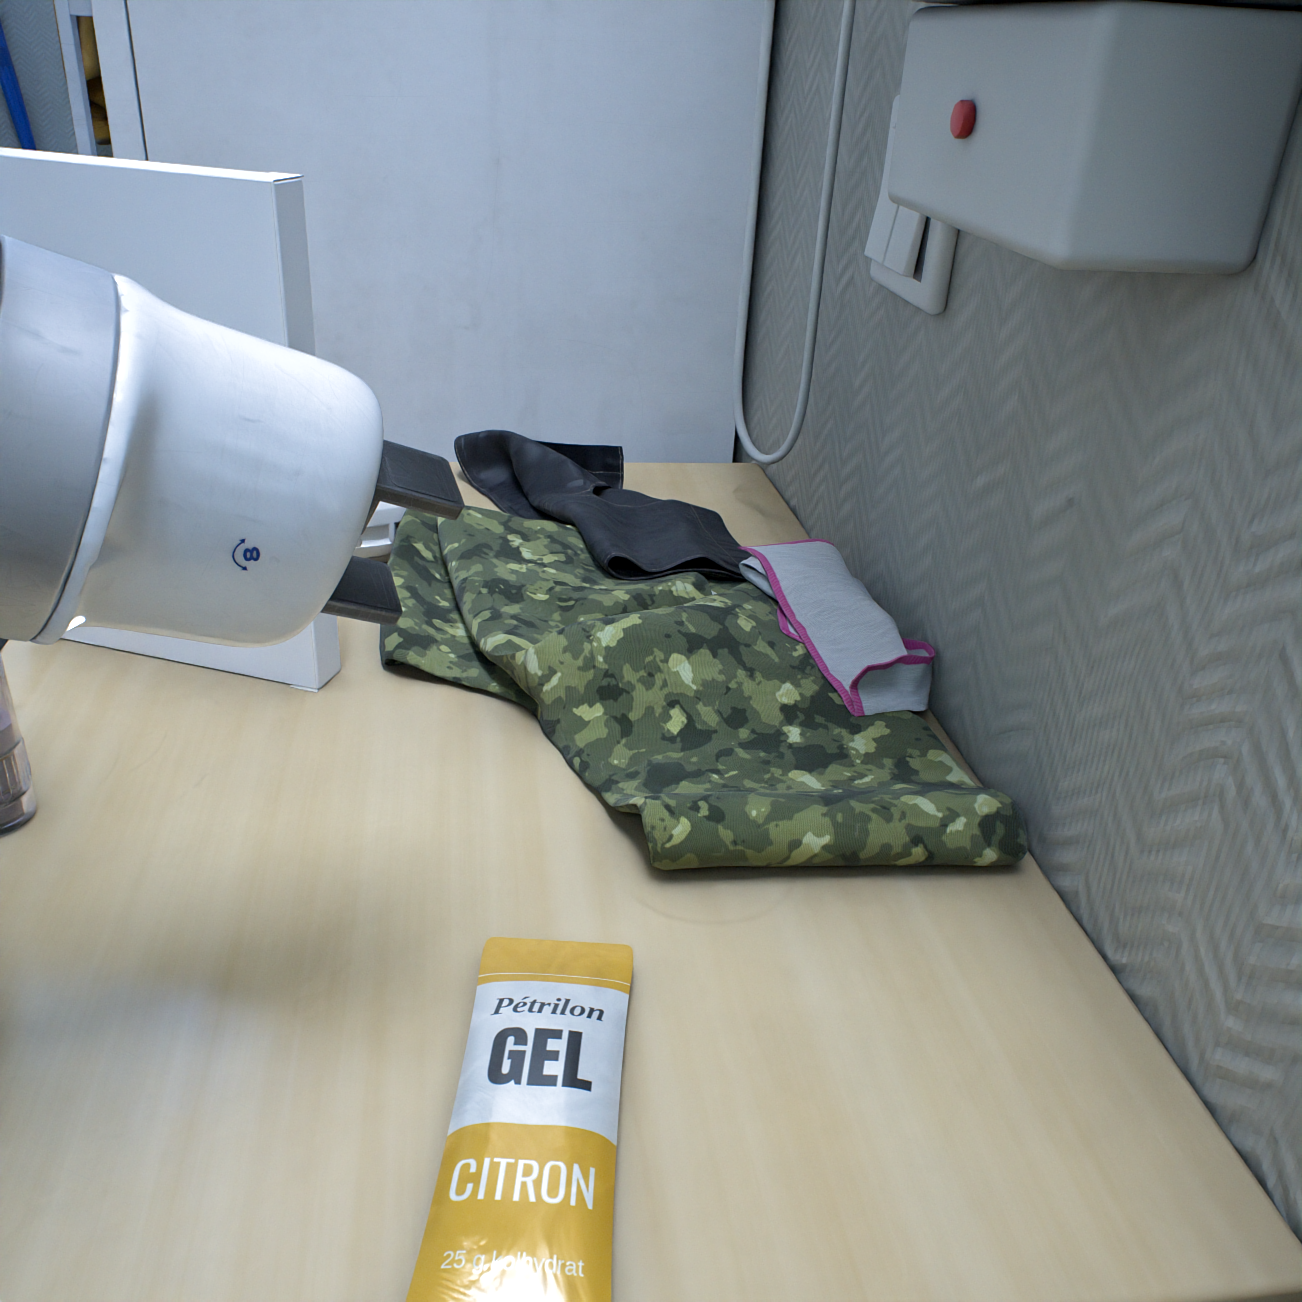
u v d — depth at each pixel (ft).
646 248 2.488
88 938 1.158
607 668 1.520
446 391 2.566
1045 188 0.943
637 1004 1.120
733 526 2.241
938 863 1.306
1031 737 1.375
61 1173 0.924
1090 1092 1.054
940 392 1.615
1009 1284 0.884
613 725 1.503
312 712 1.558
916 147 1.206
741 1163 0.967
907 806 1.311
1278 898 0.959
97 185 1.367
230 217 1.339
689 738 1.495
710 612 1.631
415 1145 0.965
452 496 0.896
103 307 0.711
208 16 2.177
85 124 2.345
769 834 1.263
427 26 2.237
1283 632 0.946
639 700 1.518
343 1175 0.937
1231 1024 1.022
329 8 2.200
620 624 1.563
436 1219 0.876
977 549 1.509
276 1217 0.901
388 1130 0.977
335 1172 0.939
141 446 0.716
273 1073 1.023
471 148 2.348
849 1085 1.046
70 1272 0.853
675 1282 0.871
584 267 2.487
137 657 1.664
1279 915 0.958
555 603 1.746
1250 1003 0.996
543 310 2.516
